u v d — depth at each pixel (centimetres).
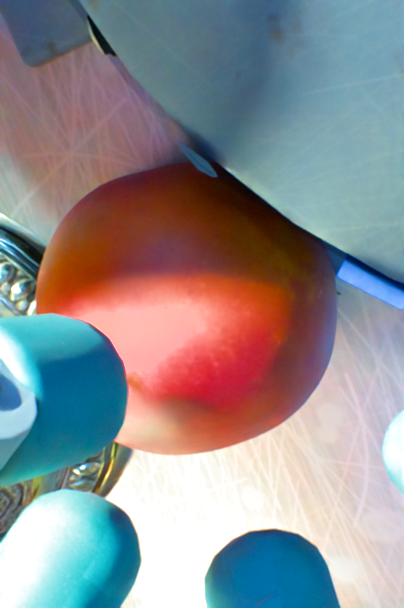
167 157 16.9
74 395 9.7
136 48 10.9
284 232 13.5
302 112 10.5
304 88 10.4
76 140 17.4
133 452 20.2
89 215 13.8
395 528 18.6
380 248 10.9
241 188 13.7
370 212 10.8
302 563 12.4
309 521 19.3
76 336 10.2
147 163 17.0
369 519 18.7
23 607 11.1
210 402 13.1
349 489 18.6
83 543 11.6
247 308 12.8
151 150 16.9
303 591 12.1
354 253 11.2
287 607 12.0
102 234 13.3
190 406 13.1
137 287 12.8
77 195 17.9
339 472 18.5
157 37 10.8
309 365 13.9
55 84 17.0
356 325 17.0
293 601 12.0
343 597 19.9
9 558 11.6
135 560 12.1
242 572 12.2
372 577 19.4
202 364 12.8
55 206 18.1
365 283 11.3
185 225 12.9
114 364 10.4
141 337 12.8
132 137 16.9
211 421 13.4
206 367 12.8
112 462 19.7
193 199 13.2
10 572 11.4
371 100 10.2
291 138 10.7
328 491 18.8
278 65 10.4
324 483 18.8
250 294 12.8
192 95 10.9
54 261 13.9
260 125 10.8
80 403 9.7
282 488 19.2
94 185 17.6
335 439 18.2
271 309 13.0
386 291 11.4
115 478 20.2
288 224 13.7
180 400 13.0
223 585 12.4
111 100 16.8
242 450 19.1
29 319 10.2
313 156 10.7
